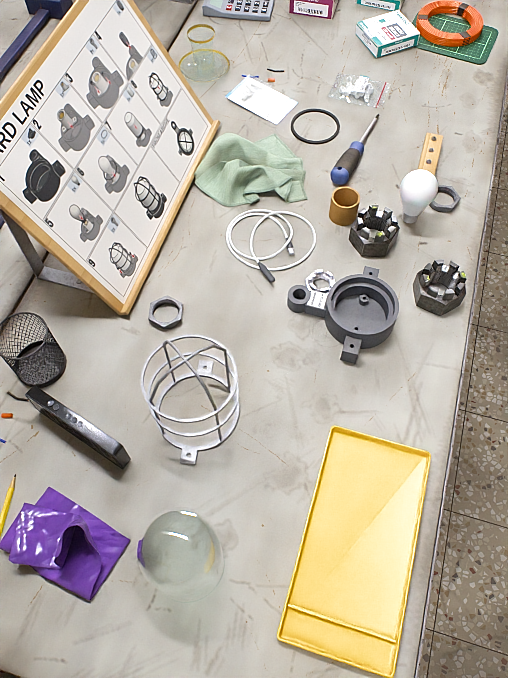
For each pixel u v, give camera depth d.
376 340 0.893
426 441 0.835
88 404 0.870
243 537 0.775
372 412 0.857
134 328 0.932
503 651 1.427
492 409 1.732
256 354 0.906
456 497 1.608
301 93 1.195
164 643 0.716
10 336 0.928
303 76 1.221
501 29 1.287
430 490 0.801
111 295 0.918
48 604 0.739
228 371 0.828
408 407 0.860
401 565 0.750
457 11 1.302
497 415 1.722
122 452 0.784
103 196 0.909
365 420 0.852
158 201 1.008
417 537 0.757
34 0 1.301
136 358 0.906
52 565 0.752
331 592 0.736
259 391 0.876
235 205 1.050
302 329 0.927
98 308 0.951
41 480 0.815
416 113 1.162
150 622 0.727
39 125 0.819
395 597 0.732
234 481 0.811
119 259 0.933
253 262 0.991
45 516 0.773
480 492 1.614
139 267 0.968
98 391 0.880
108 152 0.920
